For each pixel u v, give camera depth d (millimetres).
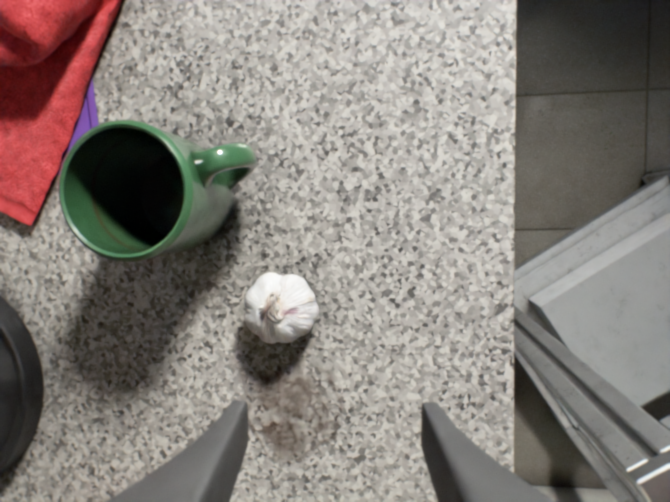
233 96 402
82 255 426
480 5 376
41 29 363
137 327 424
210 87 404
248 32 397
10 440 424
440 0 379
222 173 376
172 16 403
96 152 340
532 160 1249
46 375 437
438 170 388
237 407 121
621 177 1229
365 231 397
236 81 401
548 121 1239
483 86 380
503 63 377
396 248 395
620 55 1211
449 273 392
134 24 407
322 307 405
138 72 410
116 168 372
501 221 385
